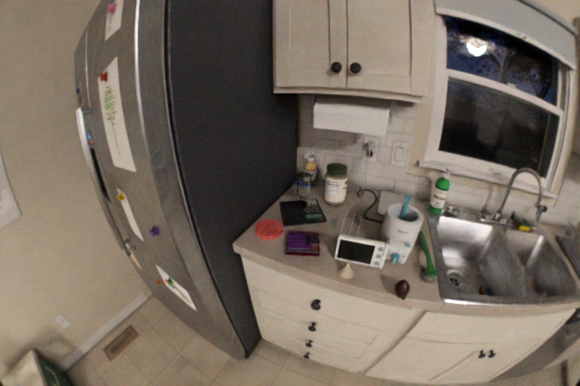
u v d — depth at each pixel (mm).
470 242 682
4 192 286
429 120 749
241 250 635
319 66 597
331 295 548
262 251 614
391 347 569
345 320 572
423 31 406
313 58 594
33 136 440
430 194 854
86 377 428
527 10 240
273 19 598
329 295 552
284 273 607
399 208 601
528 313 232
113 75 324
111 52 304
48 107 491
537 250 466
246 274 706
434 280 437
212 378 771
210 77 452
